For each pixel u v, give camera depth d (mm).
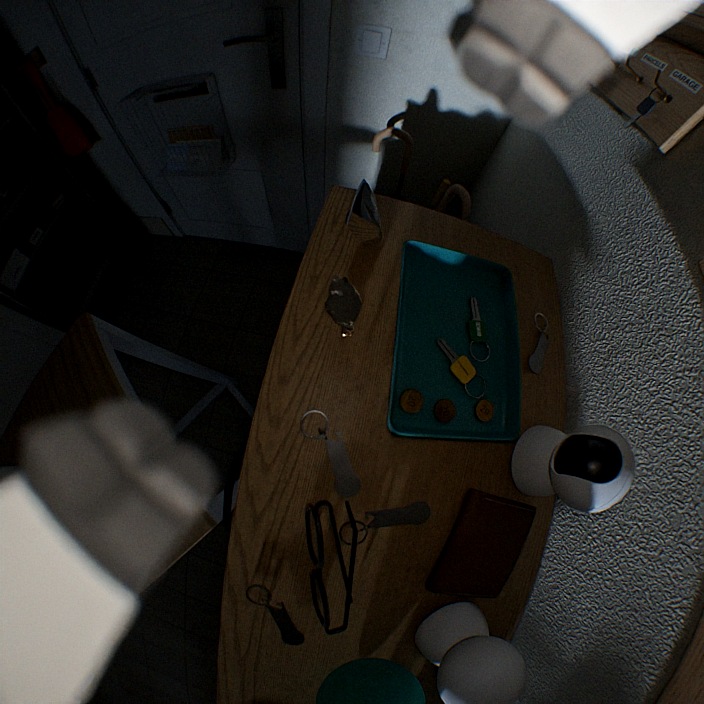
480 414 222
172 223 1148
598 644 70
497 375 239
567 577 152
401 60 377
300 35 328
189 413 912
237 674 115
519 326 262
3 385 407
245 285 1241
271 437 201
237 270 1259
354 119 571
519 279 282
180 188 898
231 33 301
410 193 814
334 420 211
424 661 143
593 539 148
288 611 154
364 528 188
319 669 132
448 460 212
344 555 178
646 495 115
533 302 276
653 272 148
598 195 219
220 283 1227
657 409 131
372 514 186
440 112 497
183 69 375
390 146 644
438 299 253
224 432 1035
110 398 260
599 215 222
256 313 1207
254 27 295
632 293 177
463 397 228
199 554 843
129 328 1091
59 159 524
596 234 230
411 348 235
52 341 664
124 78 335
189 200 980
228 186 891
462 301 257
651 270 151
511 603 170
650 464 123
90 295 1076
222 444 1019
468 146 575
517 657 82
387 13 264
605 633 73
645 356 155
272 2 235
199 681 527
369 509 193
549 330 268
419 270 261
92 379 261
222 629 136
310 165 751
